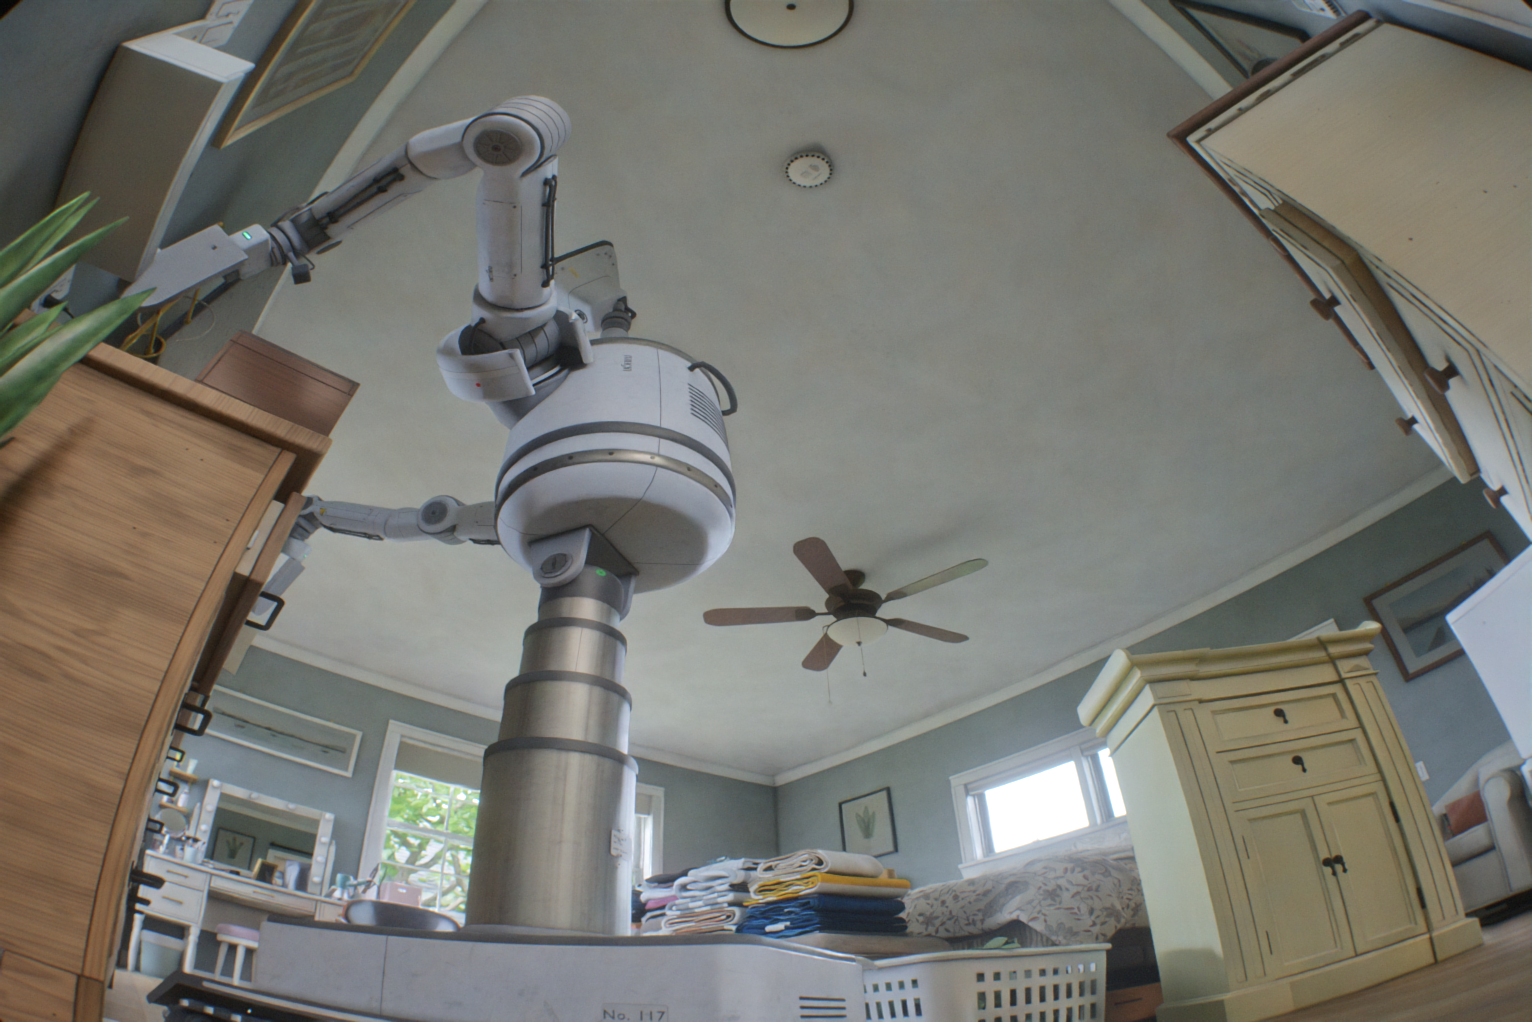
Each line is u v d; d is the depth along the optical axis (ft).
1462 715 9.228
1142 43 6.060
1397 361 2.790
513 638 14.525
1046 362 9.595
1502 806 5.483
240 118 3.326
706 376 4.345
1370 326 2.666
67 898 1.383
